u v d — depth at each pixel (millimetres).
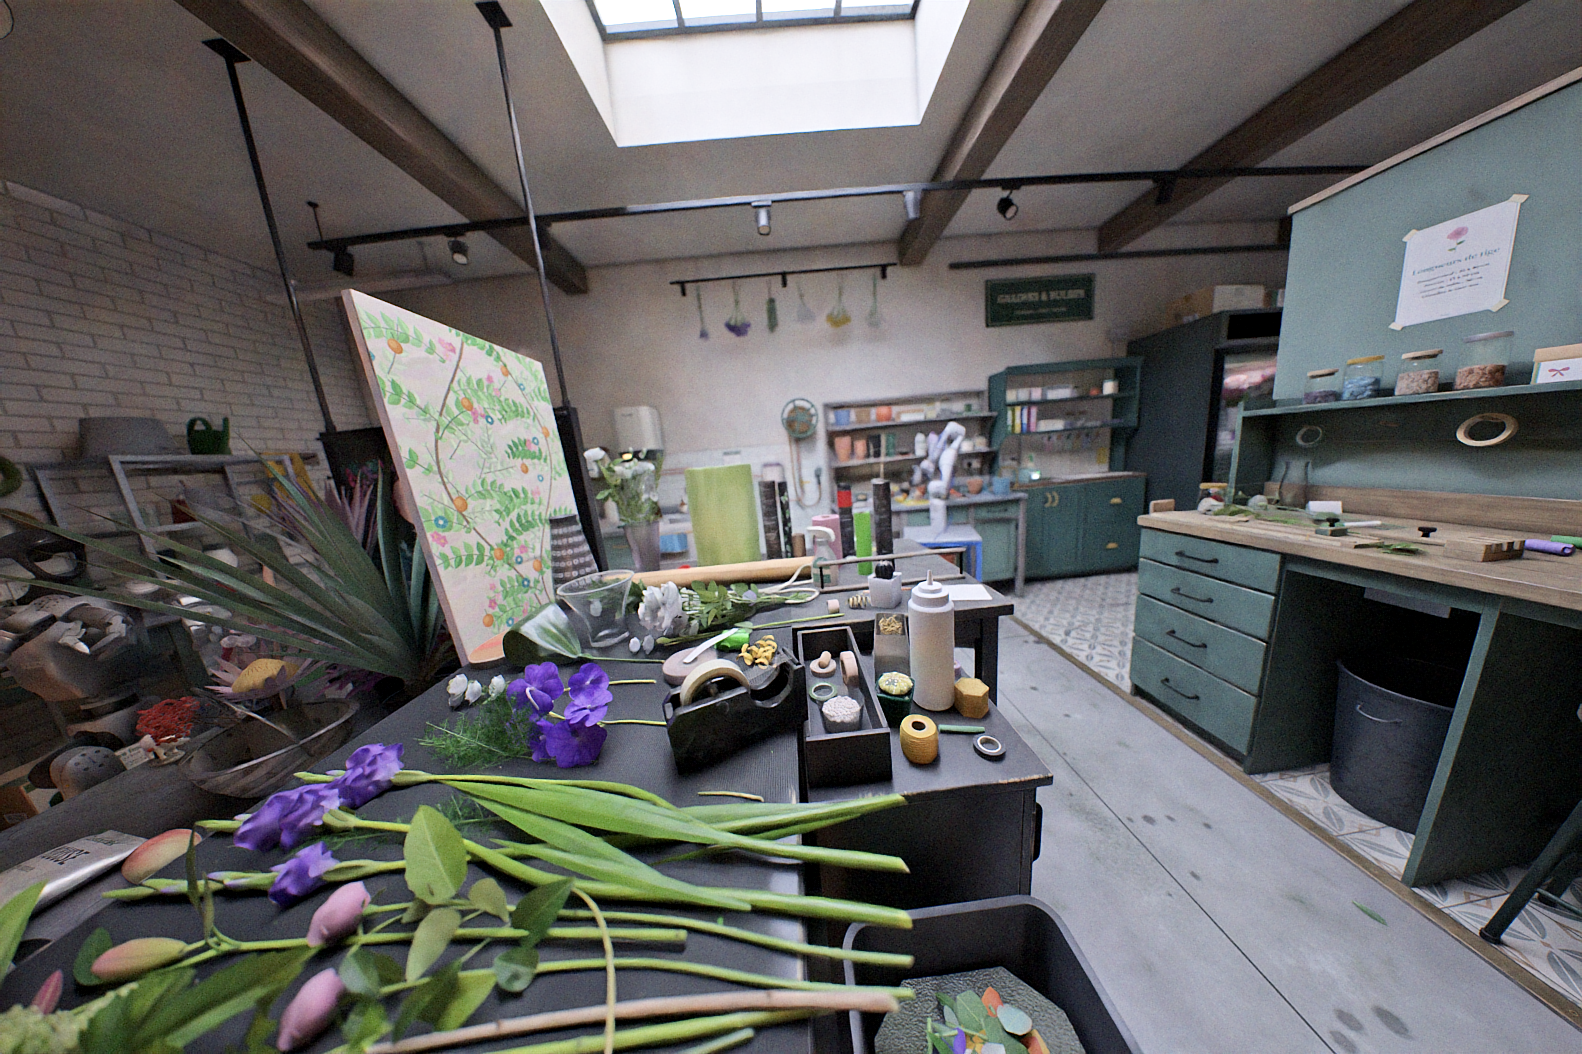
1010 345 3200
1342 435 1345
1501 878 919
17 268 1565
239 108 1266
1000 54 1554
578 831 409
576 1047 255
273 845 435
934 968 539
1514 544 837
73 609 863
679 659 769
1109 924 948
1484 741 846
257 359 2414
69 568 1661
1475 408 1054
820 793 555
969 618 933
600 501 3003
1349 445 1352
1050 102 1838
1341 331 1338
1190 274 3146
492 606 1026
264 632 766
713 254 2960
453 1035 265
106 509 1780
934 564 1292
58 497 1646
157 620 1577
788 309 3071
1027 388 3245
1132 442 3239
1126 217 2793
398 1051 258
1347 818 1122
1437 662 1171
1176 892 997
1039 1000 485
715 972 293
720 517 1380
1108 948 902
